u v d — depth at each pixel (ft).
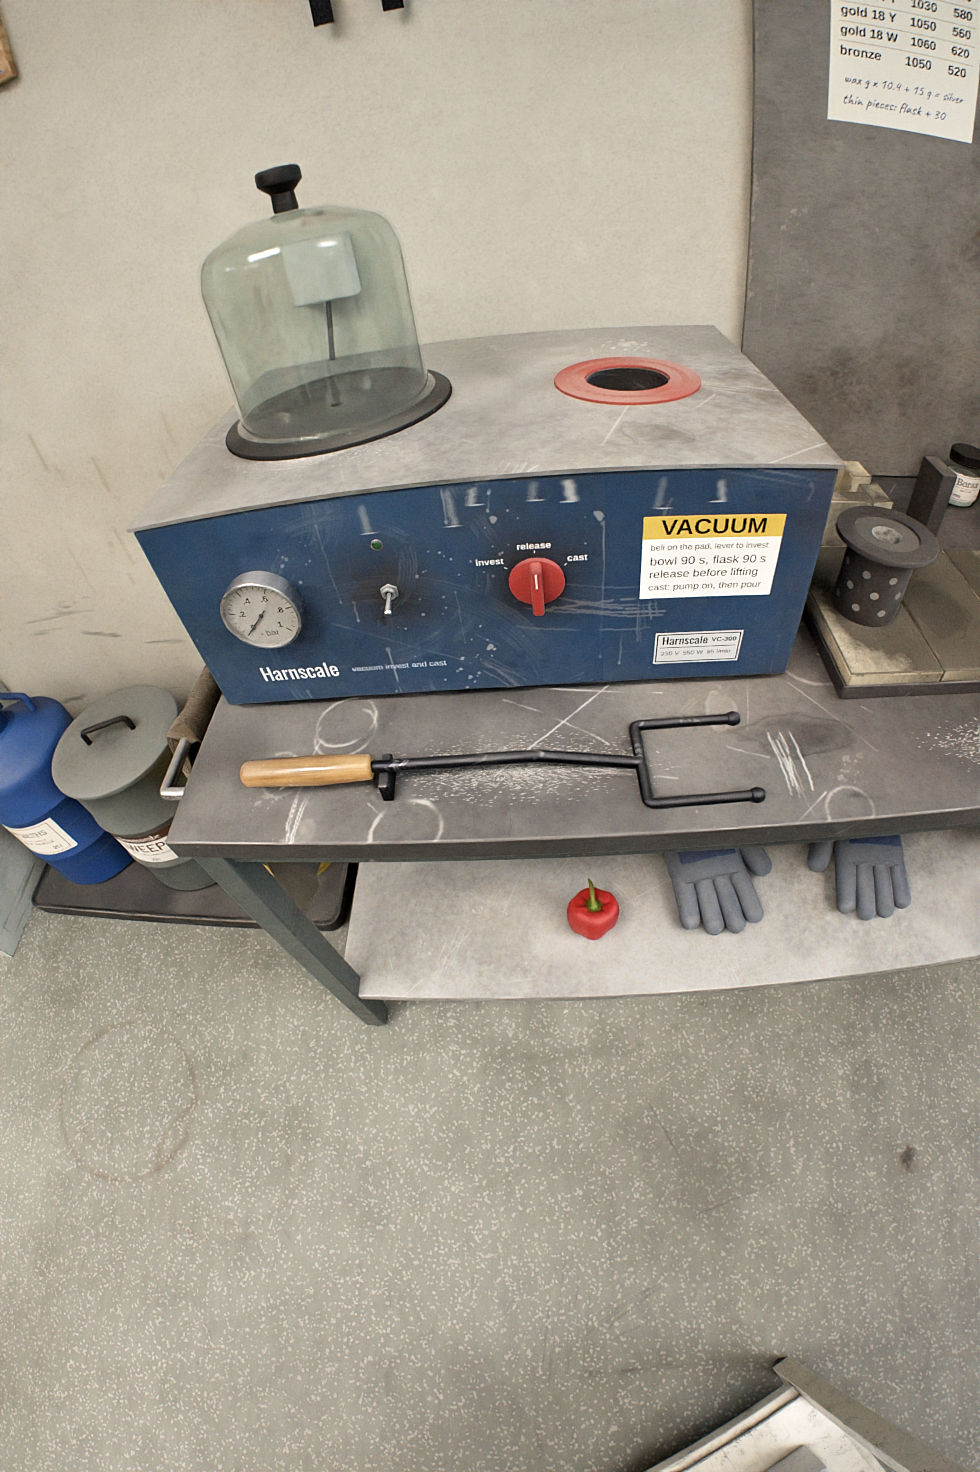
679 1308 2.484
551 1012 3.713
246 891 2.239
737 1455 1.652
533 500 1.568
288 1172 3.187
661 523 1.603
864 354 2.430
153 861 4.047
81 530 3.382
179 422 2.889
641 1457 1.962
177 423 2.893
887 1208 2.606
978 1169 2.602
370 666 2.056
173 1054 3.720
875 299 2.220
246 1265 2.814
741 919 3.166
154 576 3.669
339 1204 3.050
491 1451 2.067
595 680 2.071
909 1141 2.820
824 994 3.509
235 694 2.180
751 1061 3.328
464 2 1.478
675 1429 2.041
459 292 2.426
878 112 1.595
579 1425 2.125
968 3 1.135
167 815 3.785
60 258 2.163
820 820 1.696
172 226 2.128
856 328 2.342
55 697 4.589
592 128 1.855
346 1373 2.393
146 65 1.565
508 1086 3.441
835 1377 2.060
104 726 3.599
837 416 2.694
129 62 1.541
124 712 3.816
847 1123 2.975
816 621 2.152
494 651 1.988
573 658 1.999
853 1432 1.283
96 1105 3.485
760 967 3.093
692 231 2.148
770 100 1.652
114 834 3.843
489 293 2.426
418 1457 2.060
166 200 2.033
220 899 4.364
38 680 4.435
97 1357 2.373
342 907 4.225
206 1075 3.616
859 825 1.702
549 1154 3.150
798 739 1.892
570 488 1.541
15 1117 3.410
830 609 2.119
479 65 1.676
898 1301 2.249
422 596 1.829
